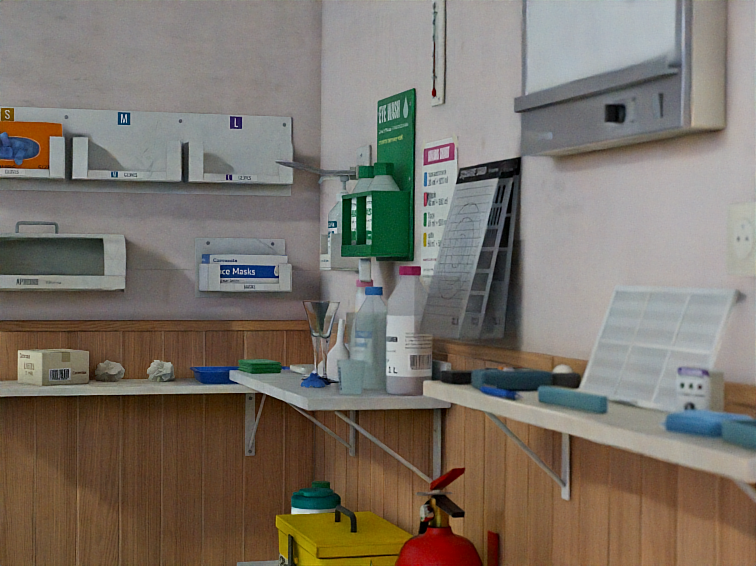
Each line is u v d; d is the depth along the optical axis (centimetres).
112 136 360.2
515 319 249.1
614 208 213.2
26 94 354.9
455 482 274.4
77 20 358.0
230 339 368.3
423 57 296.8
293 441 373.0
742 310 179.4
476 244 246.9
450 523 276.9
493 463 256.0
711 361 177.6
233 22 368.5
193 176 358.2
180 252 365.5
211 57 367.1
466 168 261.8
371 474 326.7
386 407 271.8
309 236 374.5
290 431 372.7
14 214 354.4
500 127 256.3
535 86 226.3
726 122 183.3
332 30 364.6
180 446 365.1
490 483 257.3
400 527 306.3
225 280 357.4
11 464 354.0
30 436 355.1
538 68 225.2
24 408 354.7
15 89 354.1
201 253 366.5
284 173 364.4
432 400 274.3
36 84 355.5
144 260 363.1
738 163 180.5
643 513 202.0
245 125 369.2
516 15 249.6
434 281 262.4
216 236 367.9
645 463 201.5
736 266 174.4
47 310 356.6
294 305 373.4
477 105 267.2
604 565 213.6
